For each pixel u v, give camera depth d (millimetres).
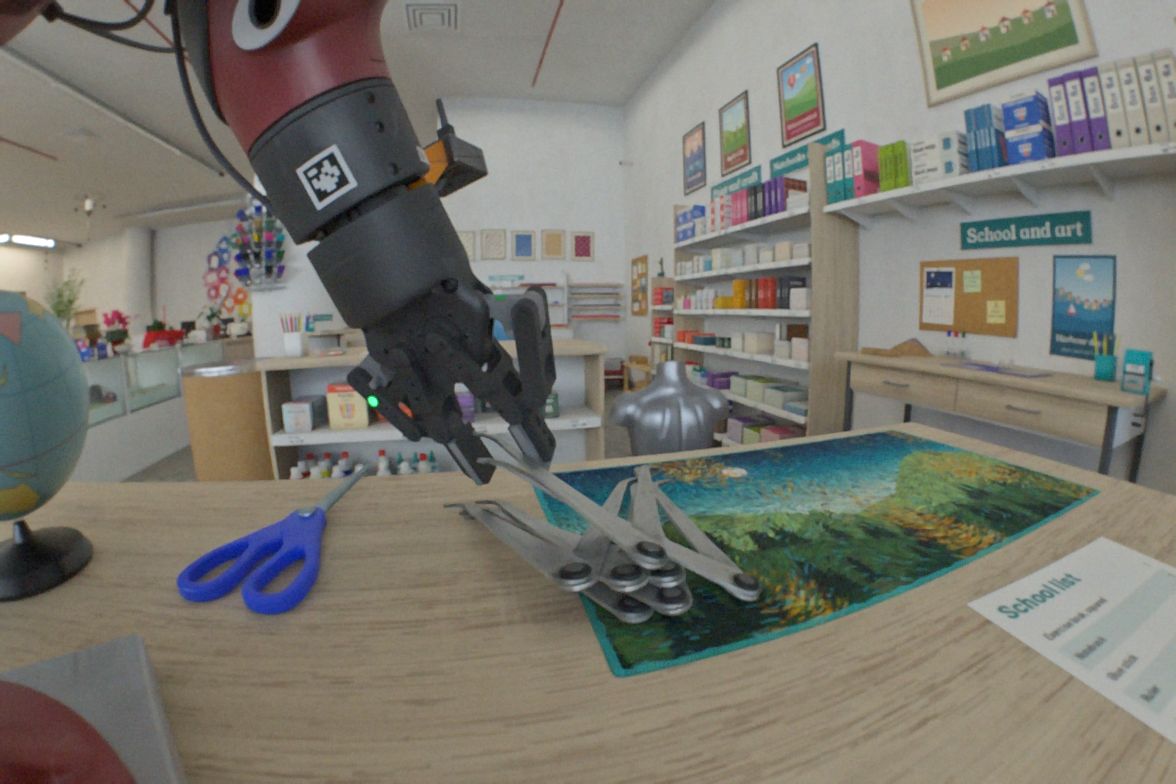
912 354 2109
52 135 3362
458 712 135
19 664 81
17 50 1661
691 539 242
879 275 2540
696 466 401
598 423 1878
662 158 5423
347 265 197
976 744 103
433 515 298
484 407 1955
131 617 140
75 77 2598
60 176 4575
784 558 241
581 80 5705
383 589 207
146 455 2883
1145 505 232
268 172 172
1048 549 209
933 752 105
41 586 127
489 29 4275
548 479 251
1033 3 1252
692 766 116
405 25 3930
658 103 5399
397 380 285
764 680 152
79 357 172
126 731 72
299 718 118
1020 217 1627
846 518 285
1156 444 1111
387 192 205
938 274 2127
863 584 208
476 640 176
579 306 6783
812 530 272
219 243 10570
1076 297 1427
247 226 3084
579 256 6799
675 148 5058
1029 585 180
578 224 6735
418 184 261
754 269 3147
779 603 200
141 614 144
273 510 283
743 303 3426
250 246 3132
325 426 1675
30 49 1779
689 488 351
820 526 276
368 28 170
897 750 110
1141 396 935
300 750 105
